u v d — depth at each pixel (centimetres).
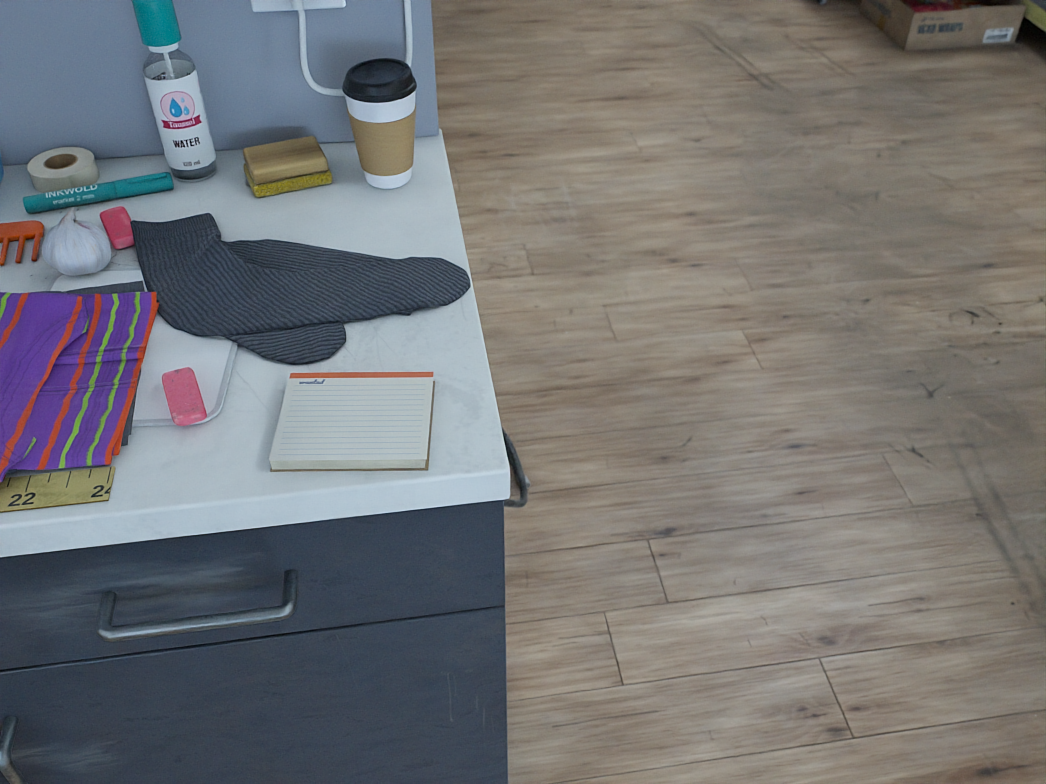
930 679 149.2
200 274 77.4
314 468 64.5
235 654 76.7
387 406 67.8
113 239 83.4
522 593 160.9
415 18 91.5
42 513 61.7
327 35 91.3
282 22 89.9
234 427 67.6
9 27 86.5
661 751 140.3
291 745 86.9
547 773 137.7
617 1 360.8
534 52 325.7
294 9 86.6
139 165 95.1
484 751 93.1
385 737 88.5
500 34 337.0
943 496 177.3
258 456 65.5
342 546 70.2
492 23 344.4
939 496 177.3
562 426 190.7
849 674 149.8
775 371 203.4
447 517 69.9
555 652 152.5
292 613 68.9
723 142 278.7
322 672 80.2
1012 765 138.9
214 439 66.7
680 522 172.4
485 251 236.6
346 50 92.5
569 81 308.9
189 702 80.1
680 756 139.7
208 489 63.3
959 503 176.1
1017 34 339.0
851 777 137.5
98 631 67.1
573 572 164.2
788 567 165.1
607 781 136.9
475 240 240.0
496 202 253.5
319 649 78.0
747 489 178.4
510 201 253.9
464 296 79.2
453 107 294.7
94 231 79.3
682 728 143.0
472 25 343.0
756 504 175.7
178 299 76.4
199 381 70.8
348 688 82.3
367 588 73.8
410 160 90.9
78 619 70.9
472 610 78.2
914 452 185.7
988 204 253.9
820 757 139.7
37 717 78.1
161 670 76.6
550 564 165.4
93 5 86.3
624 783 136.7
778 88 305.6
